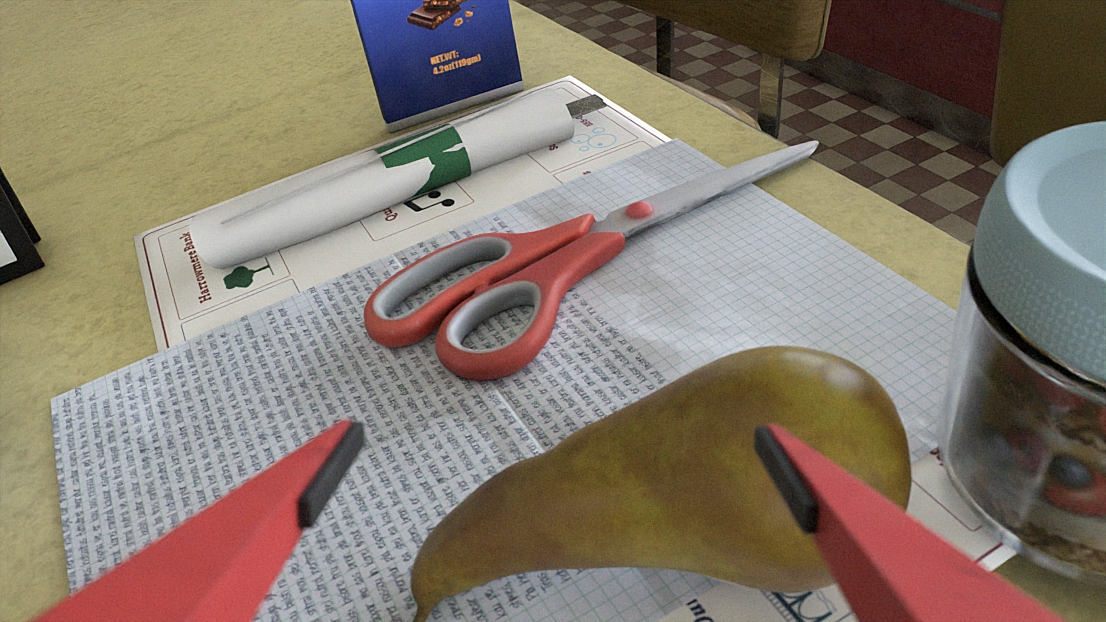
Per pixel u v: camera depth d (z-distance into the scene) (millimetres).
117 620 79
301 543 260
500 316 333
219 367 332
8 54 716
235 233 376
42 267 415
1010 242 184
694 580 232
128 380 333
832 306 311
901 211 352
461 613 234
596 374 300
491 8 457
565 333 320
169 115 542
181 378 330
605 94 473
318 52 589
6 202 392
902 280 317
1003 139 738
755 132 419
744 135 418
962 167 2082
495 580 241
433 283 355
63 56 682
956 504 240
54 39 726
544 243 347
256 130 502
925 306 304
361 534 260
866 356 289
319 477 122
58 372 345
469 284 333
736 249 346
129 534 271
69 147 528
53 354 356
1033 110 700
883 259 330
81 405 325
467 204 402
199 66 605
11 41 748
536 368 307
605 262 347
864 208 357
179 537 98
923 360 284
